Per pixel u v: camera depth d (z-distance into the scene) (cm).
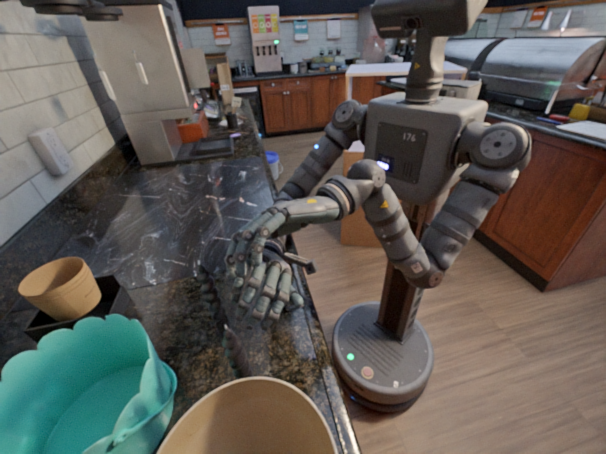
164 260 66.7
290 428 33.0
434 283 52.6
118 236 76.1
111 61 96.1
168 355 46.4
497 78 182.6
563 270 153.3
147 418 31.9
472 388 121.4
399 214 44.9
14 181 64.0
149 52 97.2
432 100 56.2
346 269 186.7
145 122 109.2
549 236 152.3
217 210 85.3
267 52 390.5
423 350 114.7
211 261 65.6
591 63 145.6
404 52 471.6
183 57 108.2
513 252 175.6
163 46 97.2
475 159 50.1
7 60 68.1
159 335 49.7
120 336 41.2
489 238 193.5
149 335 49.8
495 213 183.8
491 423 110.4
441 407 115.9
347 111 70.1
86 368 41.3
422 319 151.6
